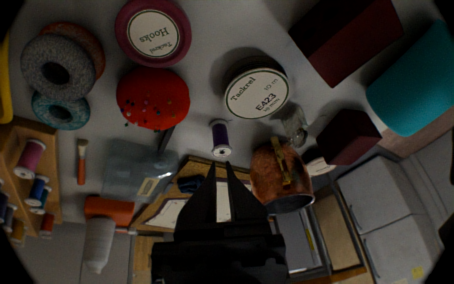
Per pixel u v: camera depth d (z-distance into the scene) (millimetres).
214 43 202
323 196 2570
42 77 162
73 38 159
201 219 135
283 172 272
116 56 198
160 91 197
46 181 320
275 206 353
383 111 226
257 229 126
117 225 477
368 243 1894
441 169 1944
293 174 294
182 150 334
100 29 175
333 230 2275
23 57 143
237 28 193
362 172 2145
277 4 180
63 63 154
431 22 200
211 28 190
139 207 494
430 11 188
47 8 151
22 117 236
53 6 151
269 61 223
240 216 135
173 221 559
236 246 118
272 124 311
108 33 180
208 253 119
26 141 243
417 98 197
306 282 908
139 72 193
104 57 187
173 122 230
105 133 281
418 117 206
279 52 218
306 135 259
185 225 130
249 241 117
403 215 1707
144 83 191
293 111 280
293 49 217
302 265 1820
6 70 157
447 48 163
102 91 227
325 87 265
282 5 181
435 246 1621
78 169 323
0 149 200
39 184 305
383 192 1913
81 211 483
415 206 1834
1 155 201
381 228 1836
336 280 858
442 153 1970
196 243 117
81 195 416
